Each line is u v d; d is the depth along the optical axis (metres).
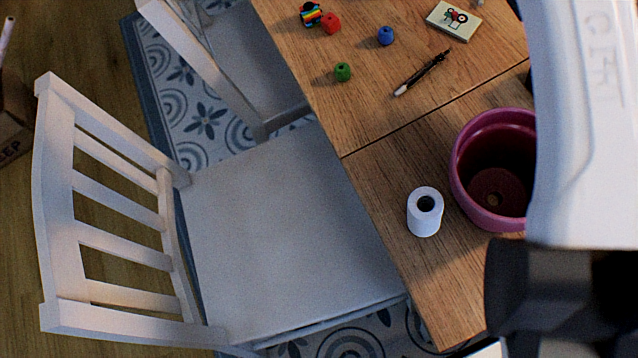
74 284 0.580
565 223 0.180
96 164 1.816
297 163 1.010
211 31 1.308
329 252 0.887
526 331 0.225
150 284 1.477
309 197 0.961
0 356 1.525
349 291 0.833
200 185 1.071
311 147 1.017
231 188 1.039
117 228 1.632
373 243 0.863
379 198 0.617
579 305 0.175
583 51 0.190
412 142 0.638
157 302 0.758
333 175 0.965
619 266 0.203
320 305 0.840
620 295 0.201
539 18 0.215
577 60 0.192
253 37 1.240
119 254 0.732
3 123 1.809
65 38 2.310
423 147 0.628
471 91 0.640
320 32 0.797
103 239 0.711
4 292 1.664
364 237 0.875
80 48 2.221
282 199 0.981
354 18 0.785
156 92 1.889
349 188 0.938
